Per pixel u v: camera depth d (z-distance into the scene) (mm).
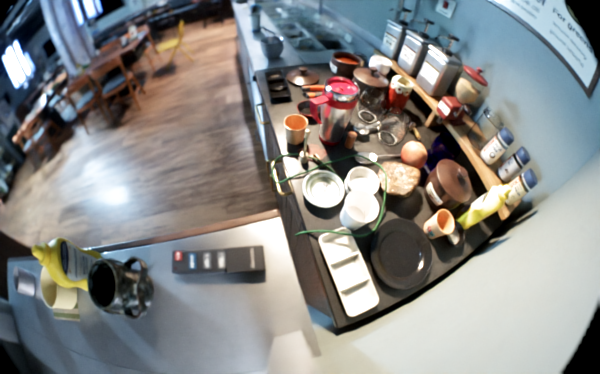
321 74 742
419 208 462
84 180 1468
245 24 1109
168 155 1620
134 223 1293
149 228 1285
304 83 682
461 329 136
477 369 59
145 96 2120
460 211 435
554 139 213
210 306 289
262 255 320
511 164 347
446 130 622
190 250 318
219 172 1538
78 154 1653
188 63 2504
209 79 2218
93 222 1257
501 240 343
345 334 331
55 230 1146
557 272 58
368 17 905
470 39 410
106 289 225
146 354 222
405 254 398
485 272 245
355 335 303
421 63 569
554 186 235
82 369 140
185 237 348
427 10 522
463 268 370
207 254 314
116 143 1712
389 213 455
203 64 2448
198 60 2532
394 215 452
